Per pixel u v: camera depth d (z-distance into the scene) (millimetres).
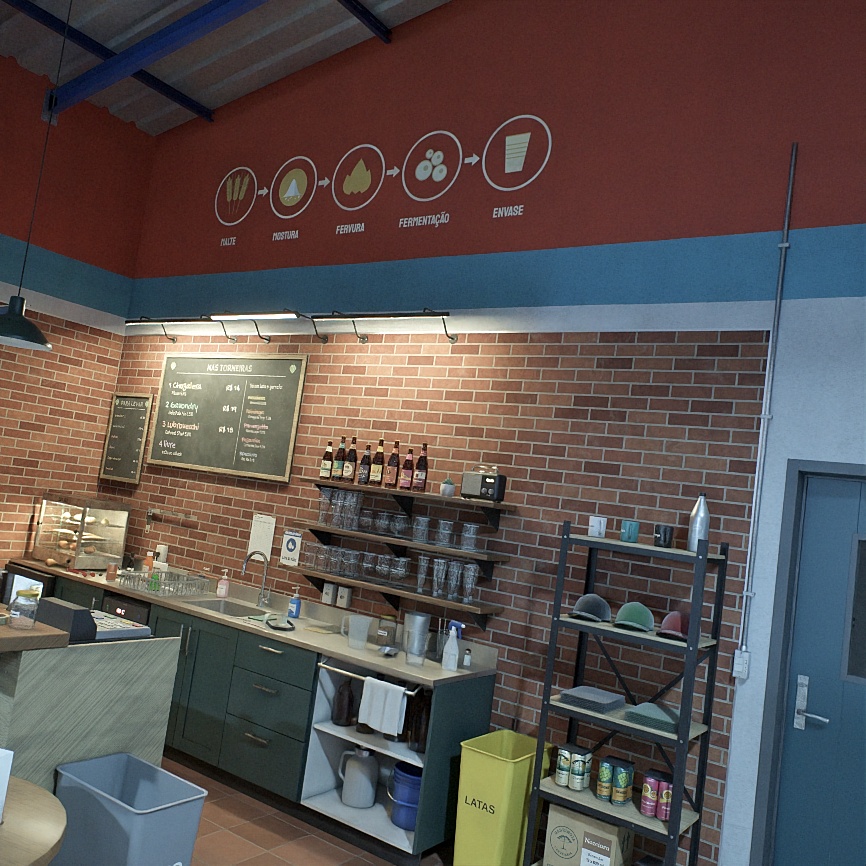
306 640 4316
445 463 4647
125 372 6525
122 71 5483
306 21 5301
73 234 6206
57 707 2873
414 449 4786
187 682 4742
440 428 4703
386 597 4579
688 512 3827
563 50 4609
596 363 4207
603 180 4342
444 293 4831
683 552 3457
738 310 3835
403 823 3974
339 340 5256
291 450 5318
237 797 4388
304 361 5371
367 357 5099
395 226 5129
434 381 4777
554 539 4194
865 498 3563
